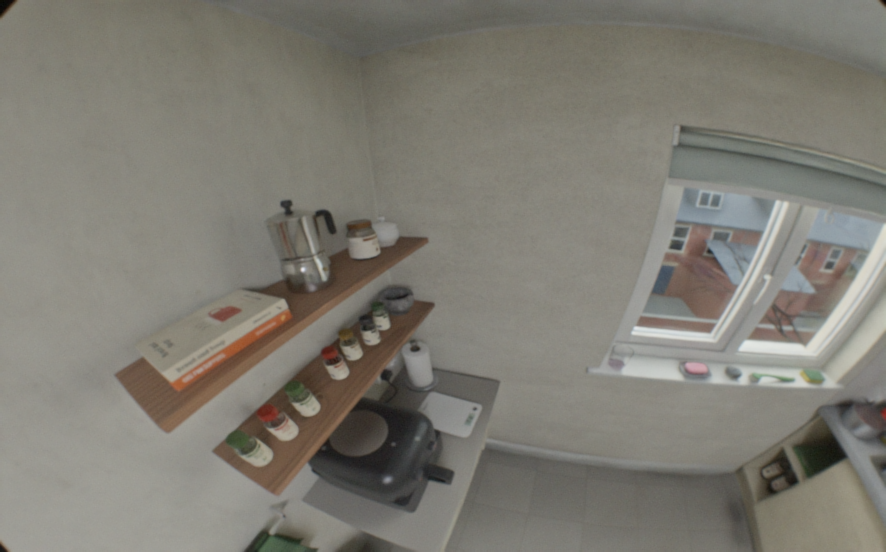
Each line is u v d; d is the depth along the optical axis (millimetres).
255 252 472
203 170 342
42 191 148
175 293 336
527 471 1325
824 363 632
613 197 600
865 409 458
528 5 350
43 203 152
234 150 382
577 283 758
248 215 443
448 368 1167
